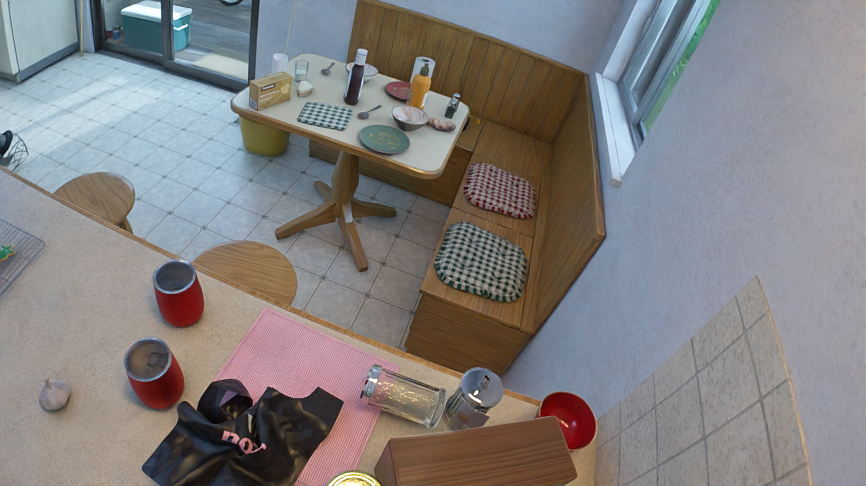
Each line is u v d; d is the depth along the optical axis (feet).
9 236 2.516
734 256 2.049
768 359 1.517
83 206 4.135
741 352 1.710
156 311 2.595
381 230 8.035
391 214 8.264
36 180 6.676
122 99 9.011
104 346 2.319
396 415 2.562
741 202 2.122
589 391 3.230
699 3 4.197
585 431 2.558
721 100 2.635
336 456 2.289
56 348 2.193
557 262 5.384
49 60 9.236
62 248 2.676
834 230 1.366
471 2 7.499
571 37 7.418
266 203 7.794
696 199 2.649
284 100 5.712
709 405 1.788
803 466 1.105
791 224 1.657
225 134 8.927
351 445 2.356
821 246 1.424
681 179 2.953
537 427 2.174
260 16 8.636
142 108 8.930
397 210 8.523
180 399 2.263
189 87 9.940
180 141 8.426
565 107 8.266
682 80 3.410
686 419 1.915
